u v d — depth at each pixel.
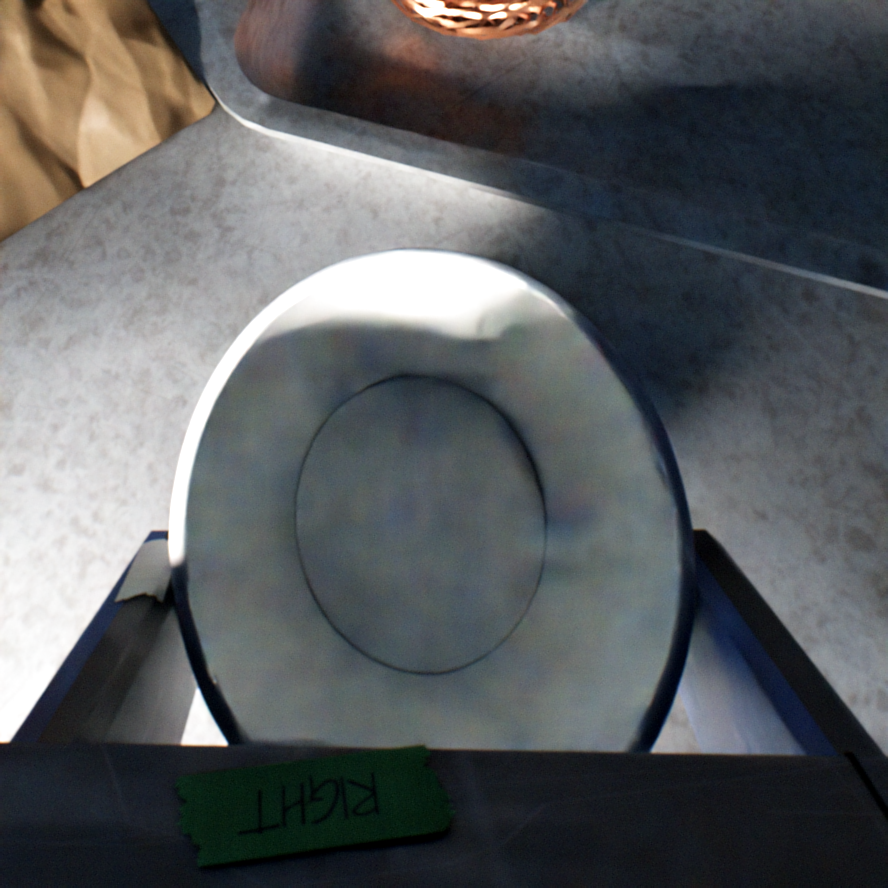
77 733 0.085
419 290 0.145
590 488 0.147
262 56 0.235
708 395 0.193
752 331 0.200
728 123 0.228
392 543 0.175
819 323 0.200
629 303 0.206
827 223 0.212
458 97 0.238
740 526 0.179
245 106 0.209
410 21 0.253
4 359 0.207
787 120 0.228
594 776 0.065
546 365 0.147
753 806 0.062
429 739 0.129
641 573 0.121
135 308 0.212
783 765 0.065
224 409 0.129
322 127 0.204
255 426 0.145
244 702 0.109
